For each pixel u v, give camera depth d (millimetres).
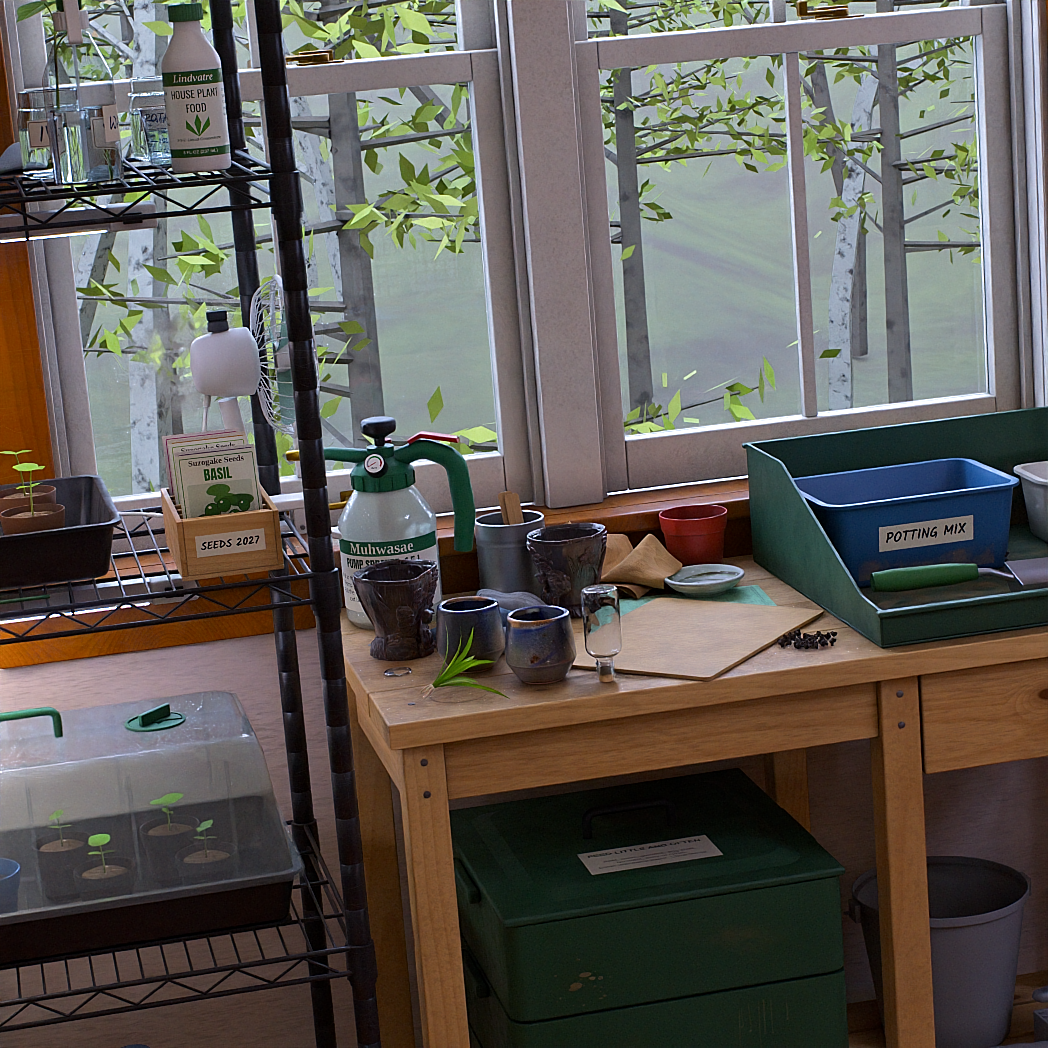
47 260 3066
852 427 3338
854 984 3412
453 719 2639
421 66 3121
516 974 2739
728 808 2988
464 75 3134
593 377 3199
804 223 3275
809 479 3126
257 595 3111
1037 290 3313
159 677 3120
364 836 3082
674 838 2903
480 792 2688
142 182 2585
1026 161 3297
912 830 2799
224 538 2600
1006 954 3120
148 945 2744
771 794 3210
